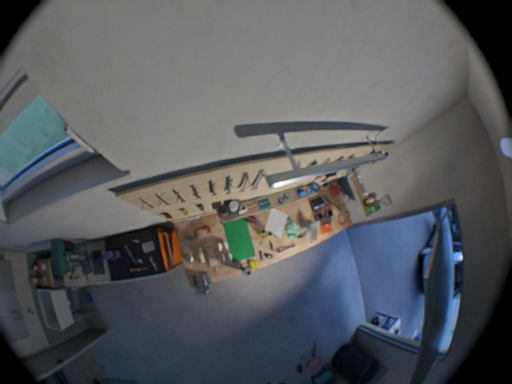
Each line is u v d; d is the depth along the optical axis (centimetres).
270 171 75.6
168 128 32.5
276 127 45.8
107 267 116.7
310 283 222.5
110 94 17.9
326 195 176.4
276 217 156.9
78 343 75.4
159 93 22.8
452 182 60.7
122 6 6.4
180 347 157.8
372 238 270.2
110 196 51.4
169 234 160.1
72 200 40.3
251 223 151.0
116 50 11.8
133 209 74.8
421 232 315.9
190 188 65.3
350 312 210.4
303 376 155.8
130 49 12.9
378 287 234.2
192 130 36.3
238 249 140.7
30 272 66.0
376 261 253.9
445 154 63.8
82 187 36.2
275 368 161.6
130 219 90.4
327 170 54.9
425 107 43.8
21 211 24.4
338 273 234.4
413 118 56.7
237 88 27.8
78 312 121.7
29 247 59.8
